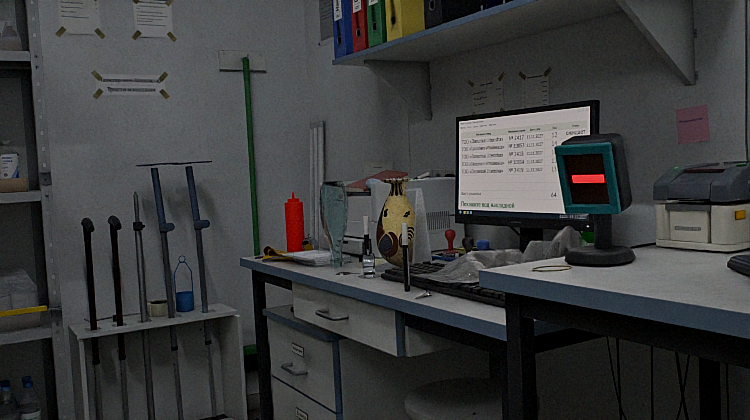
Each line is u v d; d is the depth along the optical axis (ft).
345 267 5.955
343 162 9.396
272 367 6.886
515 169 5.583
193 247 9.351
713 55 4.770
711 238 3.549
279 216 9.968
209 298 9.479
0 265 8.194
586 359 5.958
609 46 5.511
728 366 4.844
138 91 8.932
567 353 6.142
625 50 5.385
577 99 5.832
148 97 9.006
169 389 9.168
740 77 4.612
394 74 7.350
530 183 5.450
